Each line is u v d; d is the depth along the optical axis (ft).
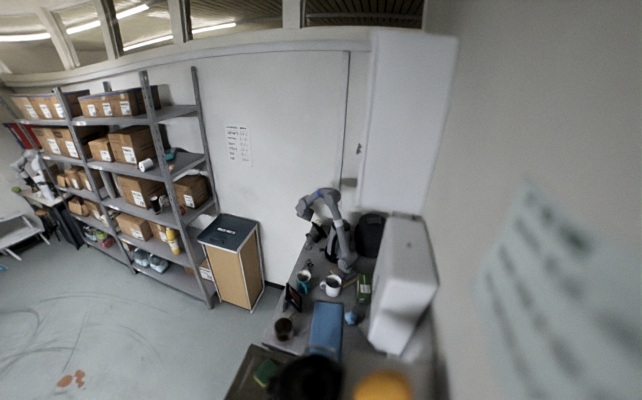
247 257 6.108
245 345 5.852
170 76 5.095
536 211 0.741
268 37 4.051
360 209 5.226
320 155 4.916
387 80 2.096
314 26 3.840
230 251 5.433
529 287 0.711
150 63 4.951
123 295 6.875
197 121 5.473
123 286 7.200
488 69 1.233
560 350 0.546
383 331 2.089
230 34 4.327
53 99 5.148
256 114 4.917
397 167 2.467
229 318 6.545
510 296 0.814
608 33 0.570
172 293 7.177
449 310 1.422
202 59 4.661
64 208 8.012
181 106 5.150
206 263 6.702
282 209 5.932
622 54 0.534
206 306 6.854
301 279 4.046
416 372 1.303
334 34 3.712
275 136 5.029
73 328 5.569
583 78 0.601
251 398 2.497
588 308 0.501
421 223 2.393
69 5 5.065
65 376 4.534
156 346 5.552
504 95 1.048
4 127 7.692
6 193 7.927
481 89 1.335
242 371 2.769
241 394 2.530
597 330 0.481
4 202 7.911
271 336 3.227
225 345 5.813
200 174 6.274
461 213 1.518
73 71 6.035
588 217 0.537
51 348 5.047
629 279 0.448
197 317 6.494
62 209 7.939
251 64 4.422
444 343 1.369
